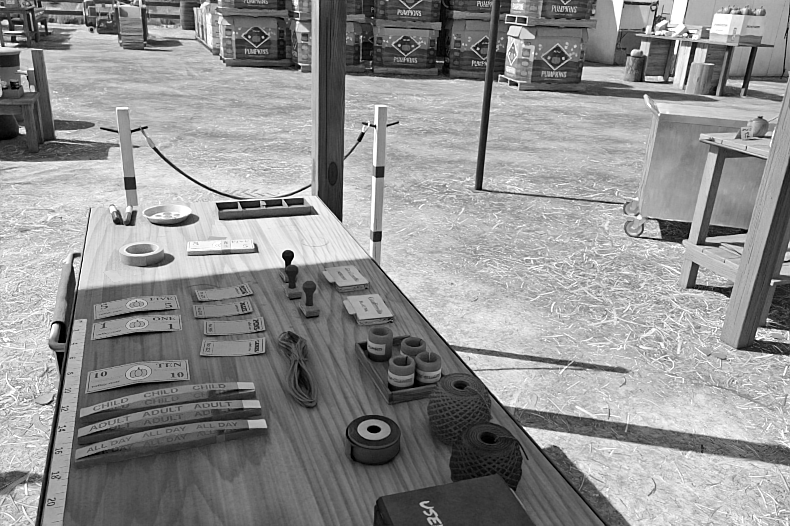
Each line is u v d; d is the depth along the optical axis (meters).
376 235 2.699
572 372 2.699
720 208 4.088
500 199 4.998
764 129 3.261
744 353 2.917
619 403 2.504
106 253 1.550
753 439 2.332
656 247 4.157
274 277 1.466
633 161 6.442
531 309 3.235
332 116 2.084
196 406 0.960
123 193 4.697
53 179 4.942
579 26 10.927
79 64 11.713
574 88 11.339
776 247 2.786
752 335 2.947
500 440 0.827
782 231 2.762
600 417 2.414
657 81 13.591
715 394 2.594
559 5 10.745
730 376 2.728
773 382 2.699
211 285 1.412
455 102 9.542
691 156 4.034
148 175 5.166
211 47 14.531
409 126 7.620
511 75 11.483
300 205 1.953
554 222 4.535
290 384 1.059
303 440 0.939
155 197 4.644
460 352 2.809
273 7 12.398
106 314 1.261
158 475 0.859
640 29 20.297
